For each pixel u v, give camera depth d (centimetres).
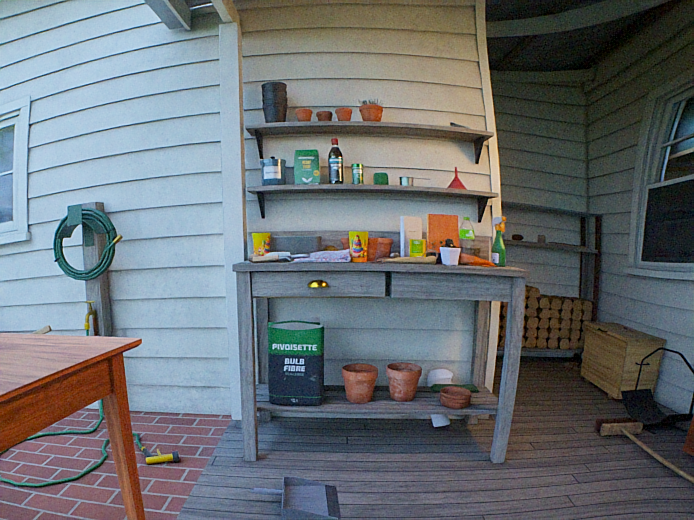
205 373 262.4
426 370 242.1
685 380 214.9
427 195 216.7
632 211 256.4
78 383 92.0
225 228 218.4
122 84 224.0
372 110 195.0
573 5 207.6
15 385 71.3
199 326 254.8
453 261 172.5
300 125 199.6
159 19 208.3
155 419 261.3
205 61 214.9
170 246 246.4
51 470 198.9
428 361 241.1
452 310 231.1
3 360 89.1
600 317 320.7
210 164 230.2
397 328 239.4
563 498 153.3
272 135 220.8
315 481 184.0
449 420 231.4
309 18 198.1
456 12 183.7
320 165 221.4
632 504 138.6
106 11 209.8
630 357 235.7
